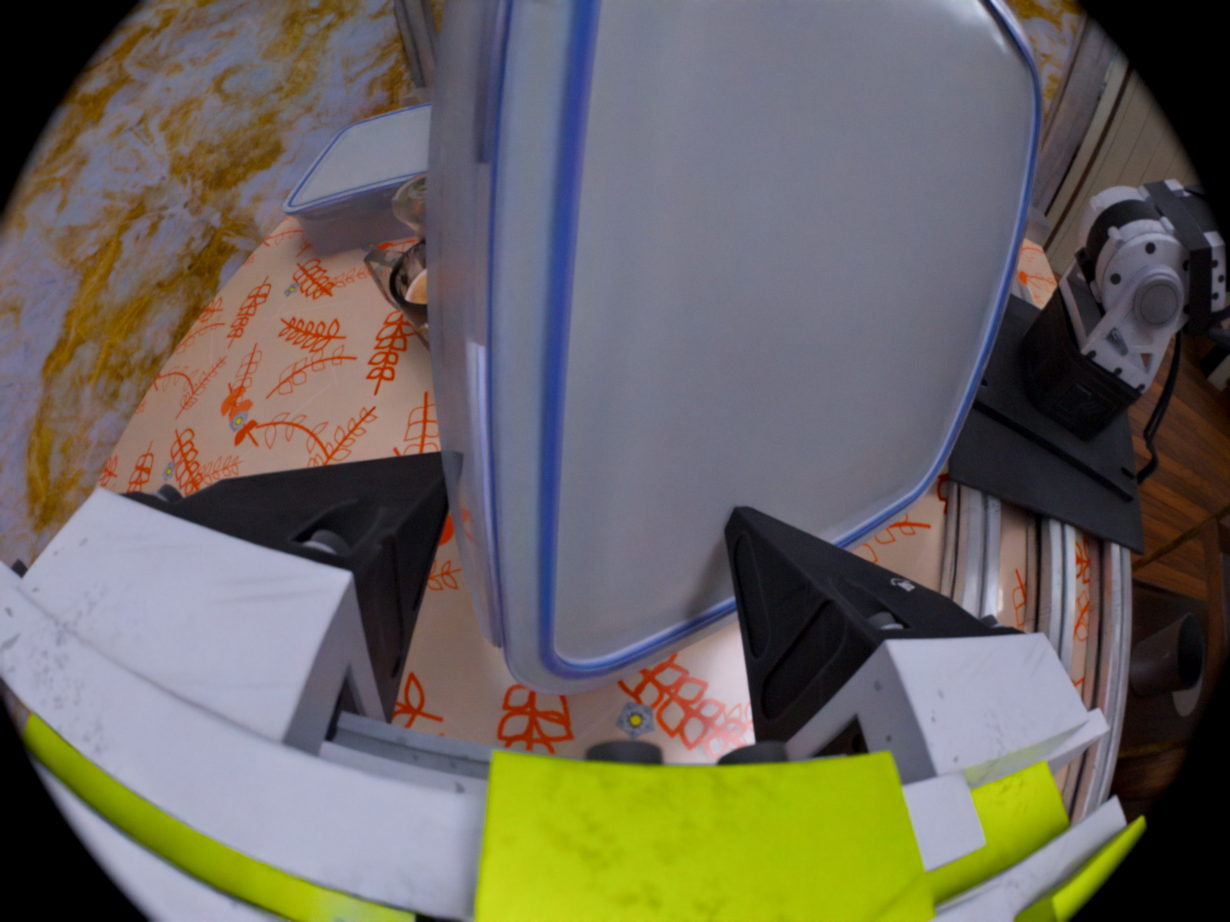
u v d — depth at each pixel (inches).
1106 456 9.79
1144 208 5.32
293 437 13.48
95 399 12.45
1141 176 33.33
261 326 16.13
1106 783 5.89
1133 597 26.20
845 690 2.30
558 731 9.59
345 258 17.54
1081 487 9.83
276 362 15.08
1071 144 12.69
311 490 2.62
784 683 2.98
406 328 15.23
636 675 10.13
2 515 7.94
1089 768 6.47
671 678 10.05
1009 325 12.19
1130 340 7.06
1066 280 9.21
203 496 2.07
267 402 14.24
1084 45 8.06
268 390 14.49
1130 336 7.01
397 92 23.13
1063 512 9.56
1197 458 39.44
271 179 18.06
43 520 10.23
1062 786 7.10
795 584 3.13
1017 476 10.19
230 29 10.93
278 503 2.31
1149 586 25.48
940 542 11.01
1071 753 1.99
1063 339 9.00
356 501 2.67
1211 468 38.11
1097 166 38.36
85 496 12.57
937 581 10.54
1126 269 6.10
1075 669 8.69
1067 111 11.47
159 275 14.10
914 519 11.37
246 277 17.98
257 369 15.02
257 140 16.08
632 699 9.88
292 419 13.81
